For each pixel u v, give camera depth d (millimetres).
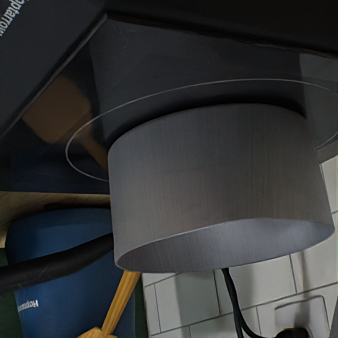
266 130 464
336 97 487
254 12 394
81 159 536
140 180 470
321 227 534
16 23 373
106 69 400
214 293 973
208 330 983
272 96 470
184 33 372
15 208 842
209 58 404
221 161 447
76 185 596
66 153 519
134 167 476
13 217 878
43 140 489
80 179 582
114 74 407
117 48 378
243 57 409
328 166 806
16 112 448
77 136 491
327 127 543
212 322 976
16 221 859
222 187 441
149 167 466
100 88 422
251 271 911
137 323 1121
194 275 1012
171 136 463
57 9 355
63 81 407
